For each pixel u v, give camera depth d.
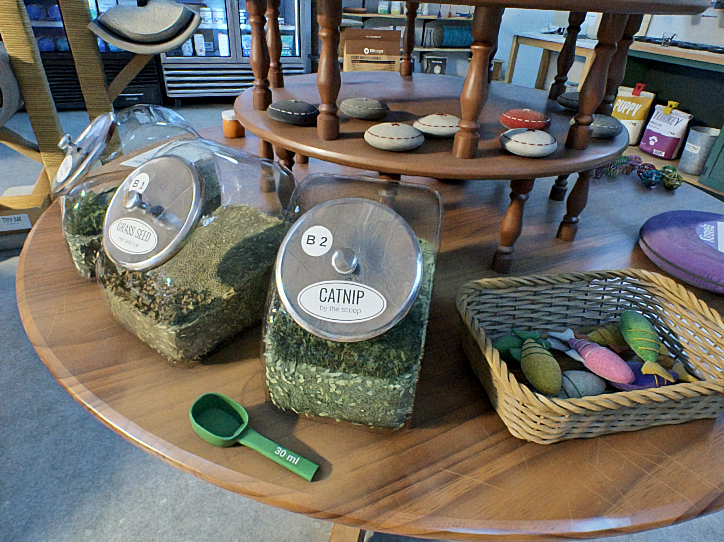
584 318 0.639
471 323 0.514
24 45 2.036
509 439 0.481
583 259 0.816
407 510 0.411
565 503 0.424
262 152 0.949
